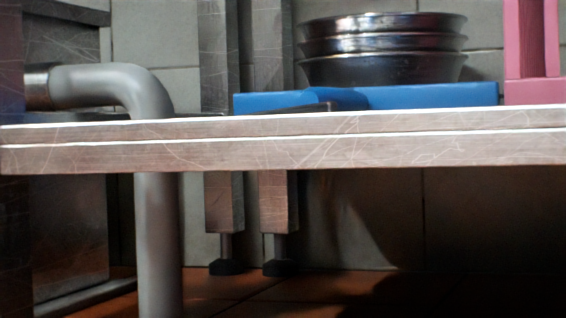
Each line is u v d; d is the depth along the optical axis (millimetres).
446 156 481
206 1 1104
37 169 562
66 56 943
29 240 602
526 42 707
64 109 865
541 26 851
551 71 568
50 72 847
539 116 465
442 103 822
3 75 580
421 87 827
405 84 887
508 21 575
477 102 812
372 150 493
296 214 1108
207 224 1114
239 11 1154
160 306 815
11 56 588
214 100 1105
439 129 482
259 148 514
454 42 910
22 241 594
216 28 1101
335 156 500
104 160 547
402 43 879
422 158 485
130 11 1204
